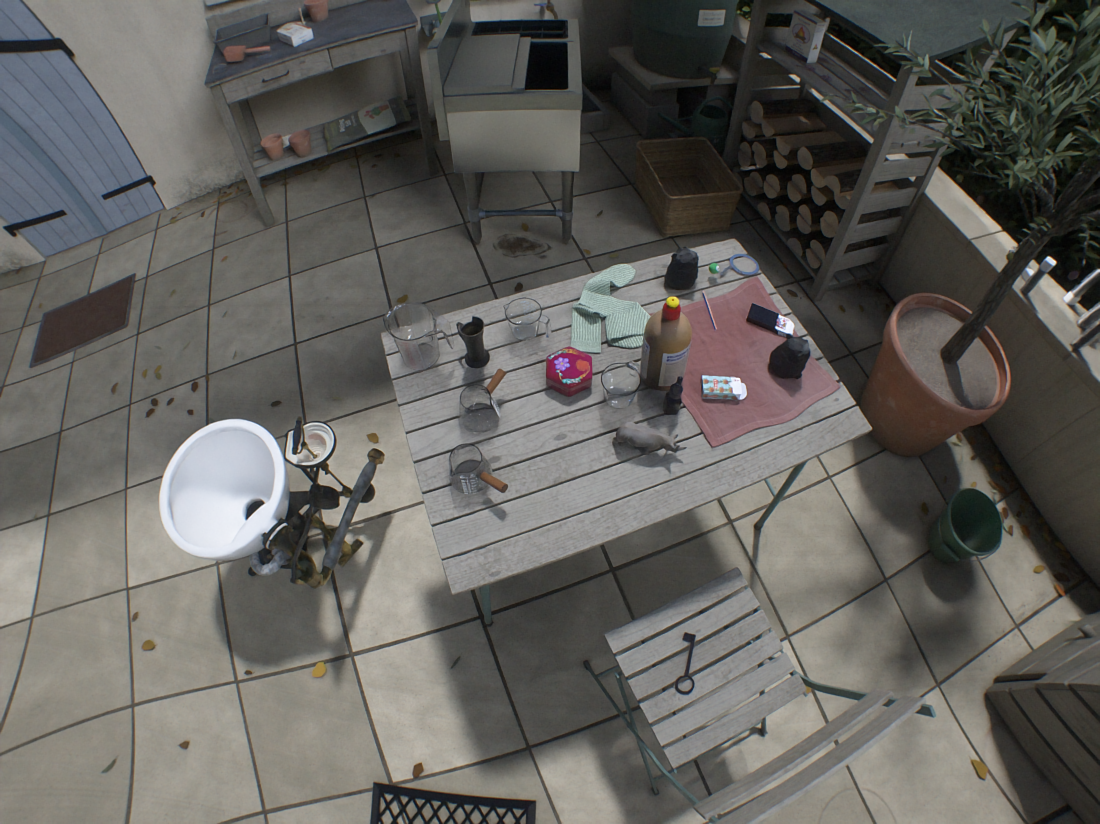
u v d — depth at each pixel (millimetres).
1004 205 1916
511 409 1131
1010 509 1713
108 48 1951
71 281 2435
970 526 1626
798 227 2205
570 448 1085
